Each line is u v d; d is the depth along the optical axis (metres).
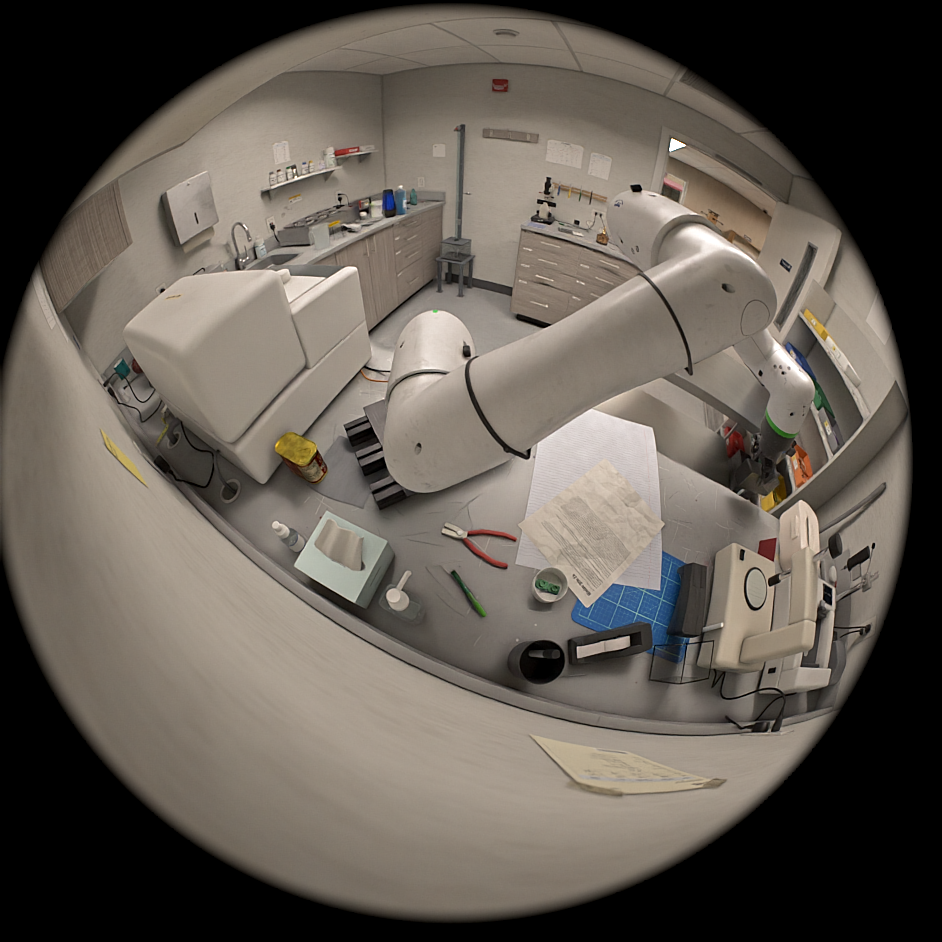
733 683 0.371
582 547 0.582
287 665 0.119
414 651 0.404
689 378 0.962
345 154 1.445
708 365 1.033
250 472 0.582
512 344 0.311
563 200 1.783
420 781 0.064
